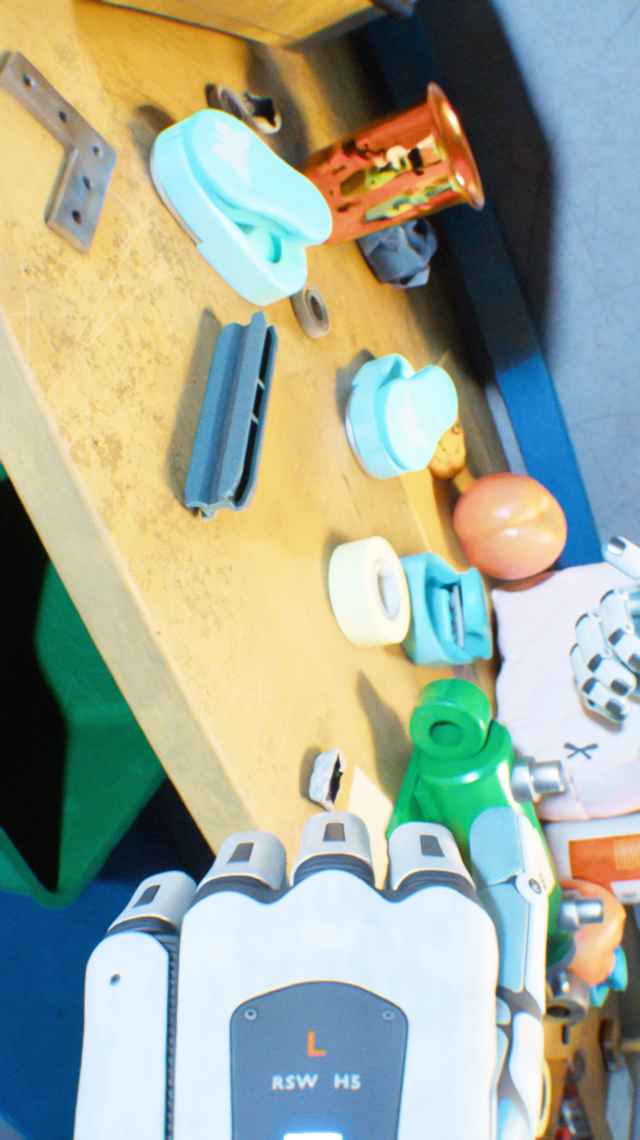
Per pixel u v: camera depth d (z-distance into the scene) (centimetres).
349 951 13.5
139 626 27.7
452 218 70.4
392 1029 12.1
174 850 134.0
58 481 26.1
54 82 28.0
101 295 28.5
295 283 39.0
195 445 31.8
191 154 31.8
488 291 72.5
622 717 43.7
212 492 30.5
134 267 30.7
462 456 60.2
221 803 30.6
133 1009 12.7
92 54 30.6
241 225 37.3
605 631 42.2
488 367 79.9
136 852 120.7
